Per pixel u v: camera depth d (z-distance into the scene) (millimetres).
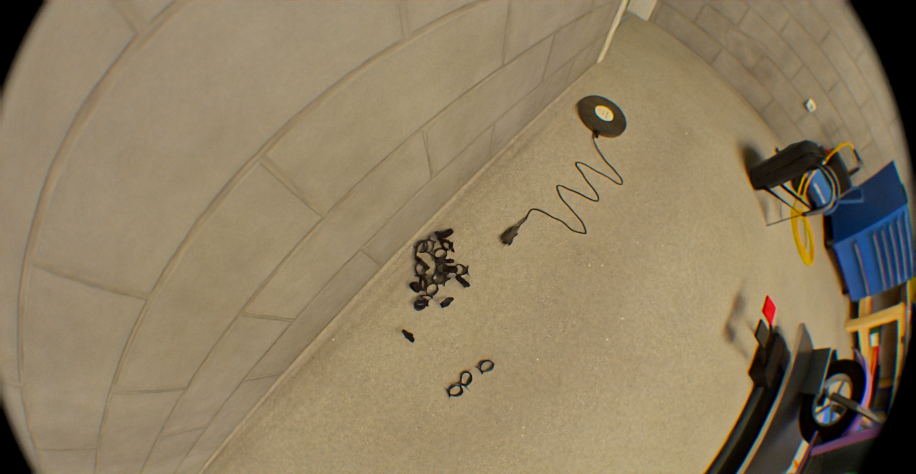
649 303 821
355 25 264
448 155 715
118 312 202
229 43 170
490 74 572
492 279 874
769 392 636
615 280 851
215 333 417
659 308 813
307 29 224
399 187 639
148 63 114
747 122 1045
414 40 349
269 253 429
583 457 696
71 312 123
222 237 322
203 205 266
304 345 811
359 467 722
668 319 799
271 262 448
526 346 813
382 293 878
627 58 1155
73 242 114
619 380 760
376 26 286
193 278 310
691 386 720
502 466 709
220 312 401
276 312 561
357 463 726
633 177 951
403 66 377
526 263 882
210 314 380
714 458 605
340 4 227
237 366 548
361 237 659
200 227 279
